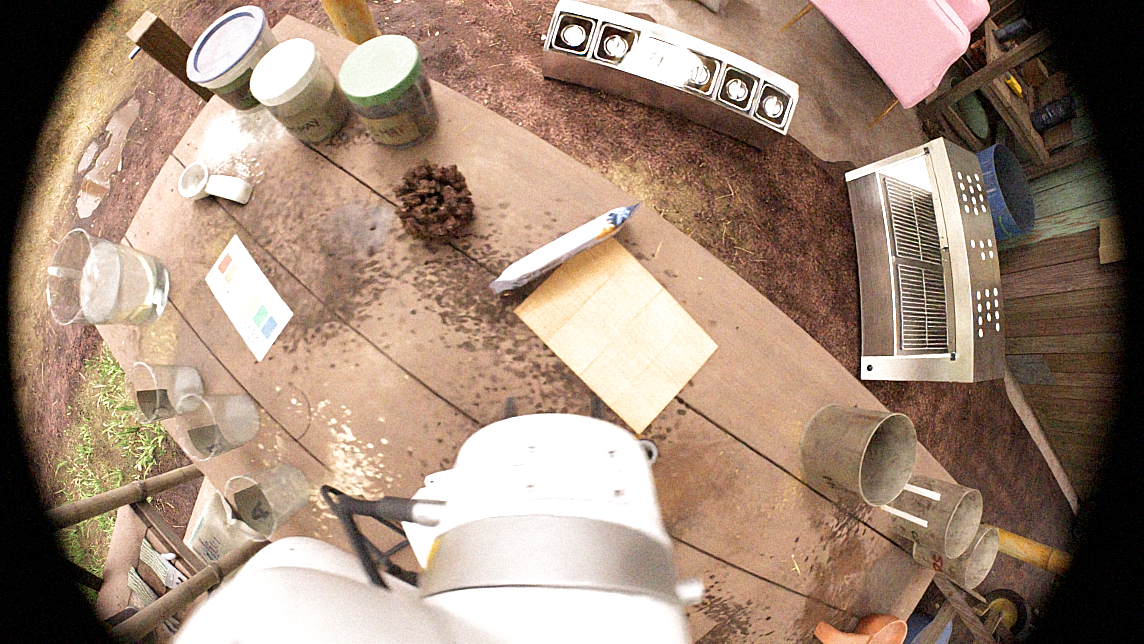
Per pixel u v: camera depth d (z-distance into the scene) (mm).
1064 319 885
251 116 389
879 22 971
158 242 362
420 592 82
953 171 878
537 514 89
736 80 1094
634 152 1275
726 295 422
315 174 393
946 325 1161
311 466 365
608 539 85
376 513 123
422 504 124
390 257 393
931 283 1153
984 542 346
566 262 404
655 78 1117
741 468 407
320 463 368
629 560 82
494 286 358
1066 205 939
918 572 420
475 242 403
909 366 1055
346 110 395
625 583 75
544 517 88
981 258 860
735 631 387
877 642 383
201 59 292
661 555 91
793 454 414
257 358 368
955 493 333
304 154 393
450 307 395
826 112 1388
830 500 420
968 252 852
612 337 402
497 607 67
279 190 387
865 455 392
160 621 395
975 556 351
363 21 657
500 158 413
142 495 592
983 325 837
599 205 417
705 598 390
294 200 386
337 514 218
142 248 357
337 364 379
